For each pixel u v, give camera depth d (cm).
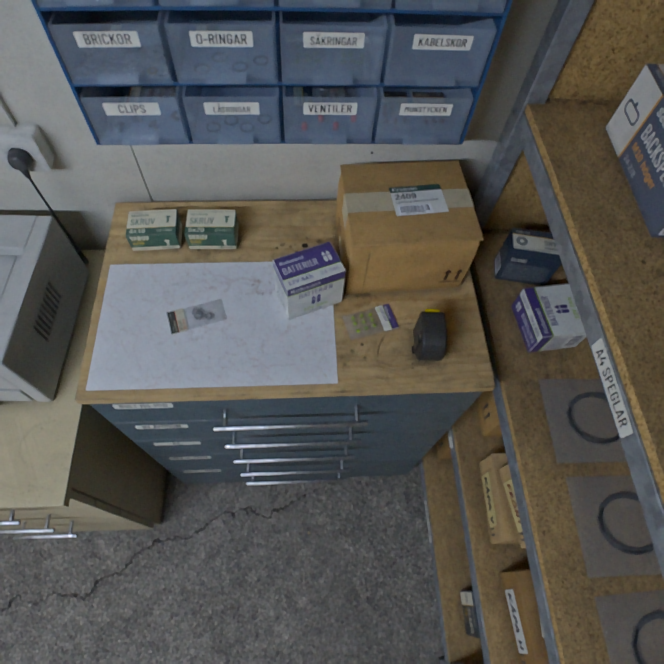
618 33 74.5
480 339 95.1
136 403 90.0
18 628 144.4
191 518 162.2
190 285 97.7
